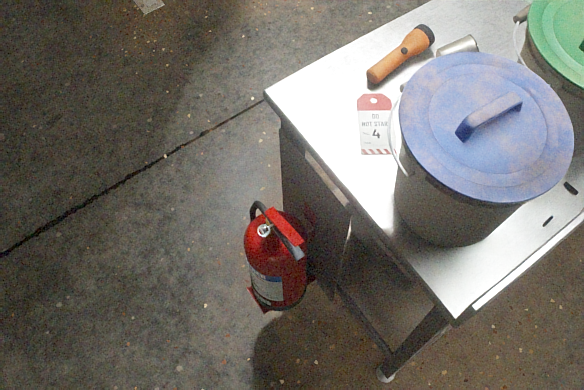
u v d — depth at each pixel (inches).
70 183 77.07
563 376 64.65
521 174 28.32
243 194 76.21
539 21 33.28
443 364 65.70
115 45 88.77
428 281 35.36
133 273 71.05
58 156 79.13
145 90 84.40
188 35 89.50
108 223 74.26
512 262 35.90
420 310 57.84
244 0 93.10
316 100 41.79
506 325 67.77
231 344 66.96
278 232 44.12
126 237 73.33
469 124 28.35
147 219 74.53
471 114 28.44
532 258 32.26
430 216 33.13
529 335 67.12
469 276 35.49
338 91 42.18
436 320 39.09
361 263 60.25
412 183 32.17
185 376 65.16
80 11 92.64
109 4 93.24
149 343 66.94
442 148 28.96
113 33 90.01
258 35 89.35
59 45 89.07
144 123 81.61
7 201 75.79
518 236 36.74
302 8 92.15
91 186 76.84
